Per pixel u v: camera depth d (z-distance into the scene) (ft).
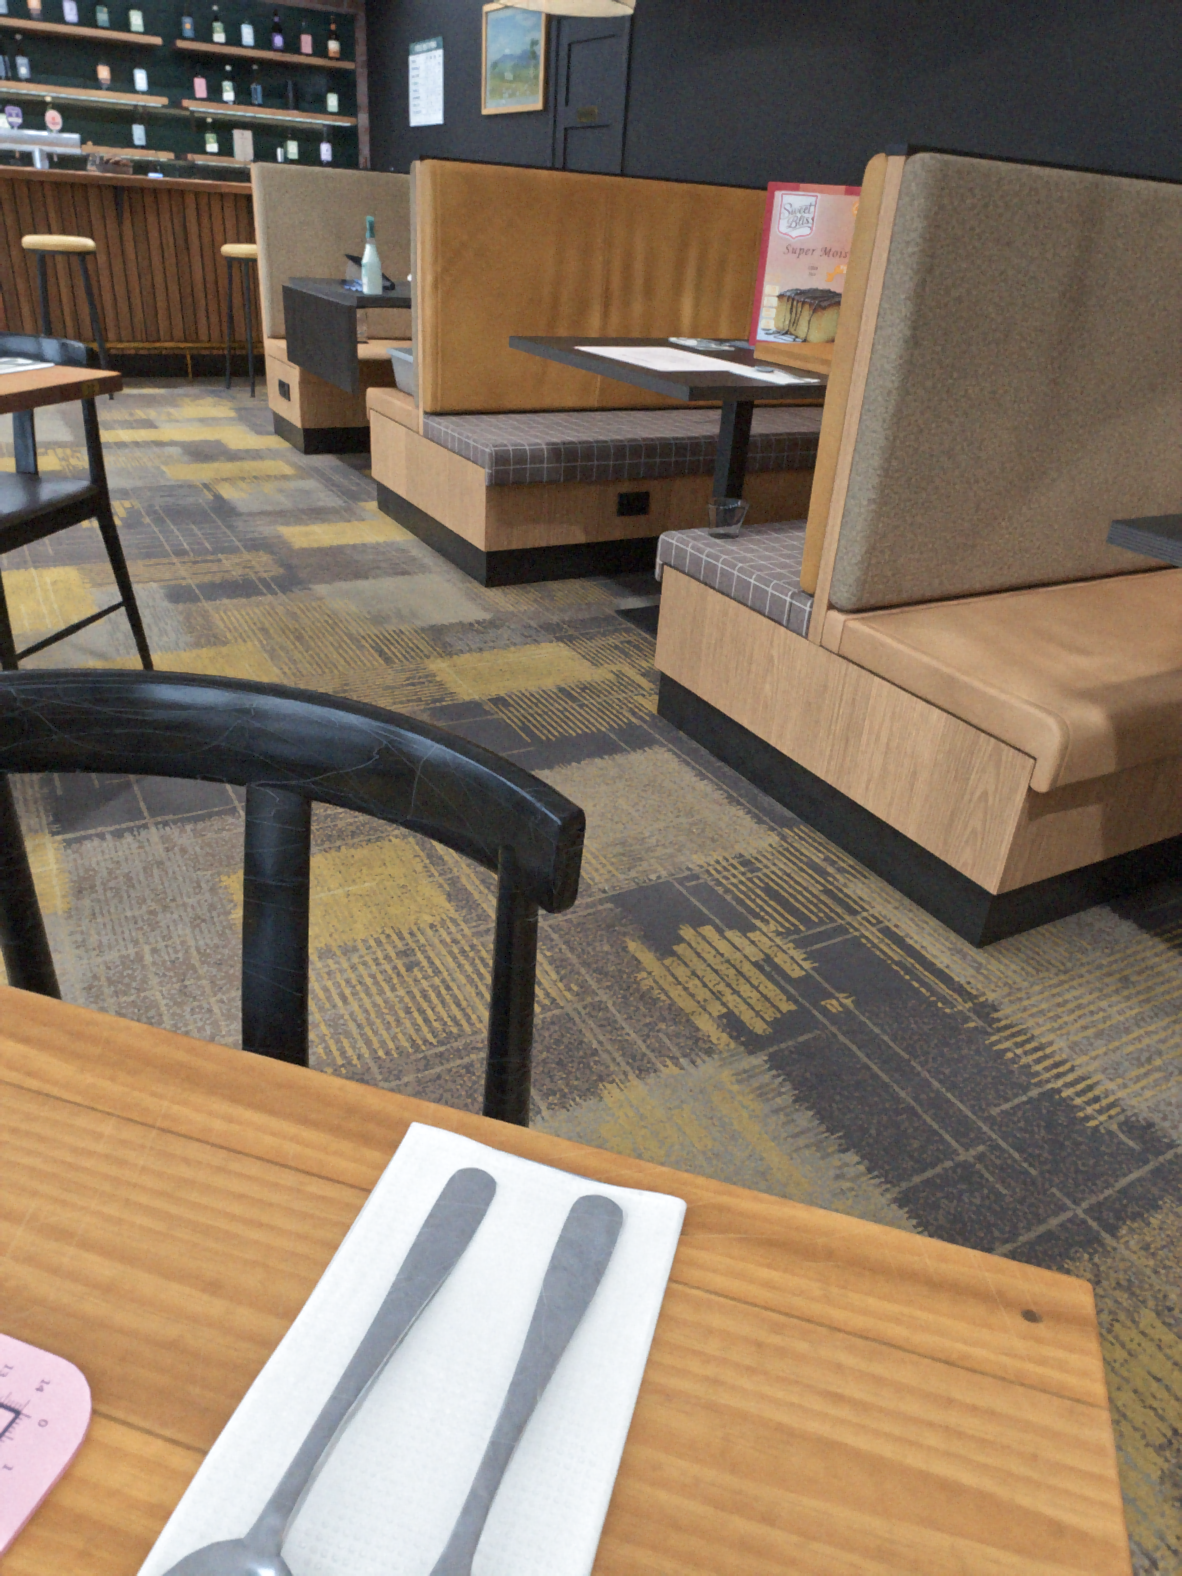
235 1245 1.128
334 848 6.310
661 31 16.757
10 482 7.373
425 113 24.762
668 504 11.398
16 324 19.750
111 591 10.009
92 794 6.682
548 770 7.368
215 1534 0.868
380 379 15.702
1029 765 5.242
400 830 6.539
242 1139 1.254
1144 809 5.967
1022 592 6.893
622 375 7.971
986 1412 1.018
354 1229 1.141
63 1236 1.123
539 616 10.157
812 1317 1.097
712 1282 1.126
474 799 2.160
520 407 11.632
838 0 13.552
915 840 6.033
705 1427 0.989
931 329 5.506
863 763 6.294
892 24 12.895
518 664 9.050
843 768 6.458
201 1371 1.005
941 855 5.877
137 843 6.220
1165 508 7.197
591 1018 5.122
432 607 10.188
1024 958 5.780
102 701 2.387
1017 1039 5.185
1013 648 5.956
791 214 9.357
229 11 25.466
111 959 5.278
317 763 2.378
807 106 14.356
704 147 16.372
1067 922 6.116
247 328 19.571
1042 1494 0.954
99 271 20.015
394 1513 0.894
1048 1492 0.956
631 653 9.450
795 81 14.462
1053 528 6.710
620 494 11.016
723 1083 4.791
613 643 9.643
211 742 2.424
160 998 5.048
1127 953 5.883
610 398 12.109
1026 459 6.297
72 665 8.431
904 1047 5.082
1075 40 10.943
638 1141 4.457
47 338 7.342
